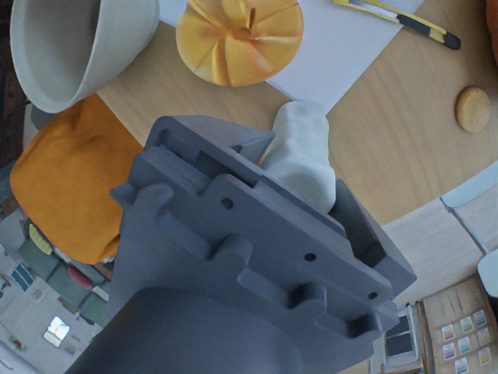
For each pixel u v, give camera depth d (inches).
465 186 16.90
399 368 44.68
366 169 8.16
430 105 6.01
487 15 2.62
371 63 5.97
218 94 7.92
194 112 8.55
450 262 45.44
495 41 2.86
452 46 4.30
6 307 73.67
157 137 2.12
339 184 4.70
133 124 9.52
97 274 74.60
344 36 5.72
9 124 47.69
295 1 4.18
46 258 71.49
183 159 2.12
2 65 20.23
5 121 44.63
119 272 1.99
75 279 71.19
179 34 5.19
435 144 6.70
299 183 4.49
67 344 97.78
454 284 50.39
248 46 5.05
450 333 38.86
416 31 4.73
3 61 20.63
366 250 2.56
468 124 5.45
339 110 7.21
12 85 25.32
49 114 48.98
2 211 84.91
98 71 4.42
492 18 2.42
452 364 30.09
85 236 19.53
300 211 1.97
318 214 2.04
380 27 5.15
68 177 20.76
